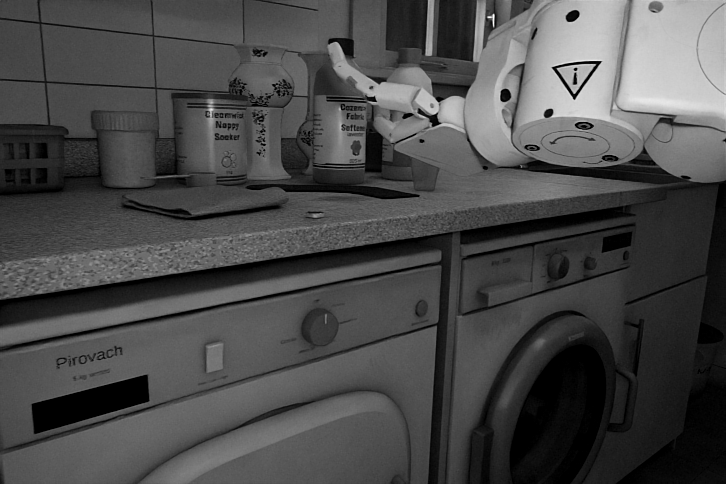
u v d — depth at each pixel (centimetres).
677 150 33.9
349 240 70.0
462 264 92.8
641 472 174.8
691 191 155.3
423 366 90.4
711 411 213.8
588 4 32.7
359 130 107.1
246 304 67.3
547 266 108.3
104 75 108.8
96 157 109.6
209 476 64.4
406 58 116.3
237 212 73.9
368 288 79.2
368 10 143.8
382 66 152.0
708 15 29.2
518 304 105.1
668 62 29.0
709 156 32.5
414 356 88.5
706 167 33.9
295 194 92.8
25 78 100.8
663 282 154.3
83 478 58.9
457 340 95.4
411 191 101.1
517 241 100.9
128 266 53.4
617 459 154.5
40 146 96.5
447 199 92.0
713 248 230.0
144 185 95.1
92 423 58.2
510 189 108.6
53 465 56.8
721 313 230.4
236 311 66.5
